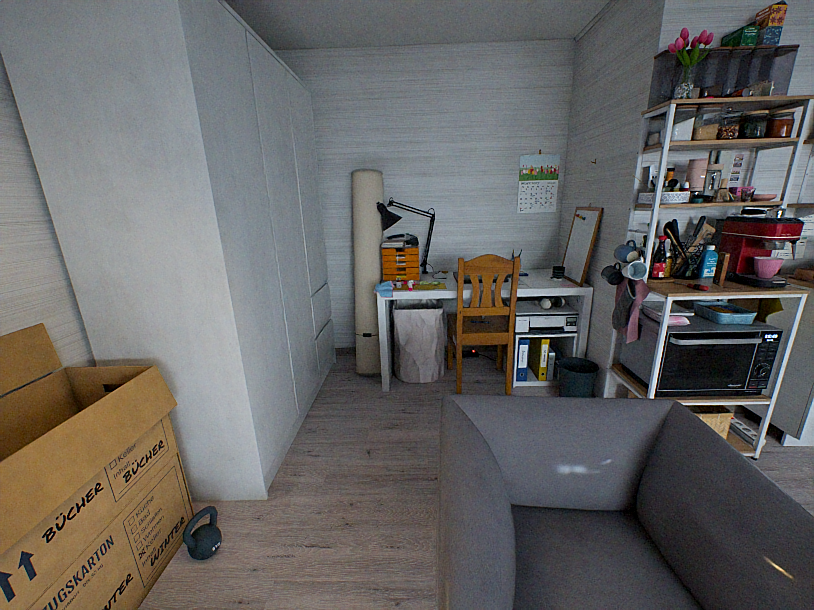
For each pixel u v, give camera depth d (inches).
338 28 87.41
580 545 33.10
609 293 82.98
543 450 37.54
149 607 47.17
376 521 58.88
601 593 28.95
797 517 25.50
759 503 27.26
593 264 90.27
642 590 29.32
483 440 37.45
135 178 48.40
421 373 102.35
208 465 61.77
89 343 56.89
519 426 38.91
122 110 46.03
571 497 36.87
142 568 47.88
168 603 47.58
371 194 100.69
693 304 78.05
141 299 53.32
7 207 45.93
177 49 43.97
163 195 48.98
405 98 101.67
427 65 99.24
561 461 36.98
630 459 36.91
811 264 72.83
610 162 81.32
